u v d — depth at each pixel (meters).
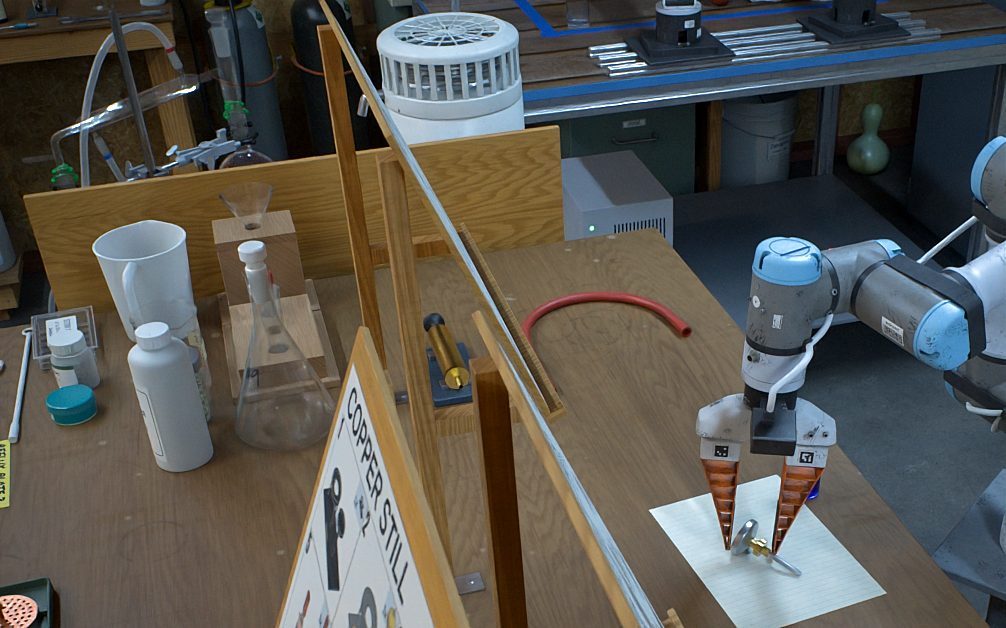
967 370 1.414
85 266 1.850
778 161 4.205
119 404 1.664
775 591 1.339
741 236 3.553
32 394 1.687
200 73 3.447
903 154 4.653
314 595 0.789
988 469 3.029
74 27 3.061
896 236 3.538
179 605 1.336
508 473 0.827
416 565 0.615
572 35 2.818
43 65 3.730
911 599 1.326
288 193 1.885
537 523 1.442
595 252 2.012
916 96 4.695
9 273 3.607
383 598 0.656
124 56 1.803
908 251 3.460
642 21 2.897
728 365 1.721
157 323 1.470
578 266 1.972
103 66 3.783
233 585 1.362
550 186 2.013
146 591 1.356
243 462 1.550
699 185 4.109
